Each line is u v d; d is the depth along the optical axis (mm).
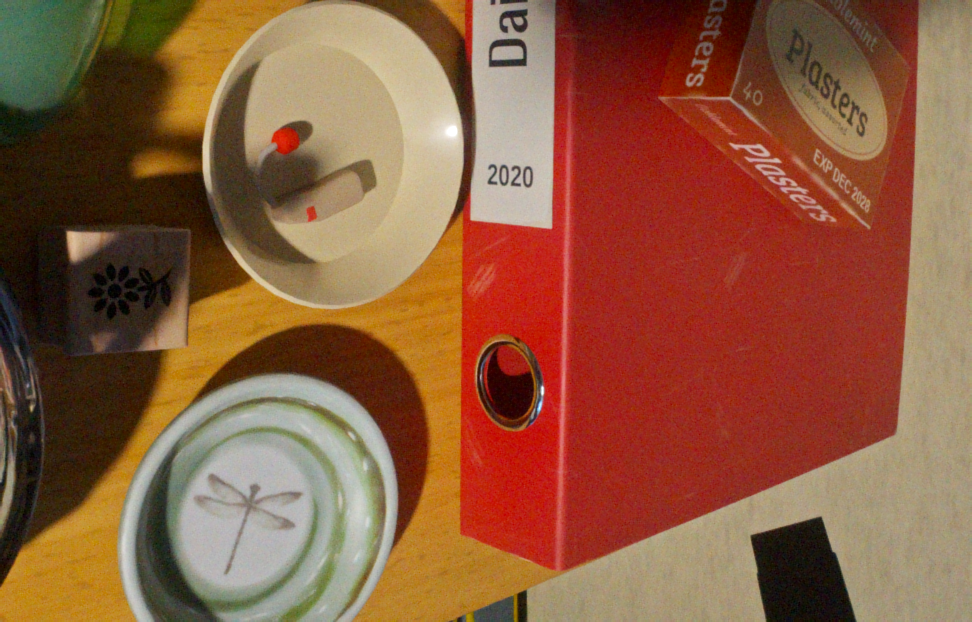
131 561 315
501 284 398
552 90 371
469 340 413
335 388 355
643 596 767
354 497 378
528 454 396
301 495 370
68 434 323
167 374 342
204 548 348
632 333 402
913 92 537
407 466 409
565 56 366
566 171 371
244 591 359
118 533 315
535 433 393
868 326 528
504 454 405
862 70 438
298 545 371
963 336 574
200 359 349
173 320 308
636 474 414
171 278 307
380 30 358
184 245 308
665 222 408
